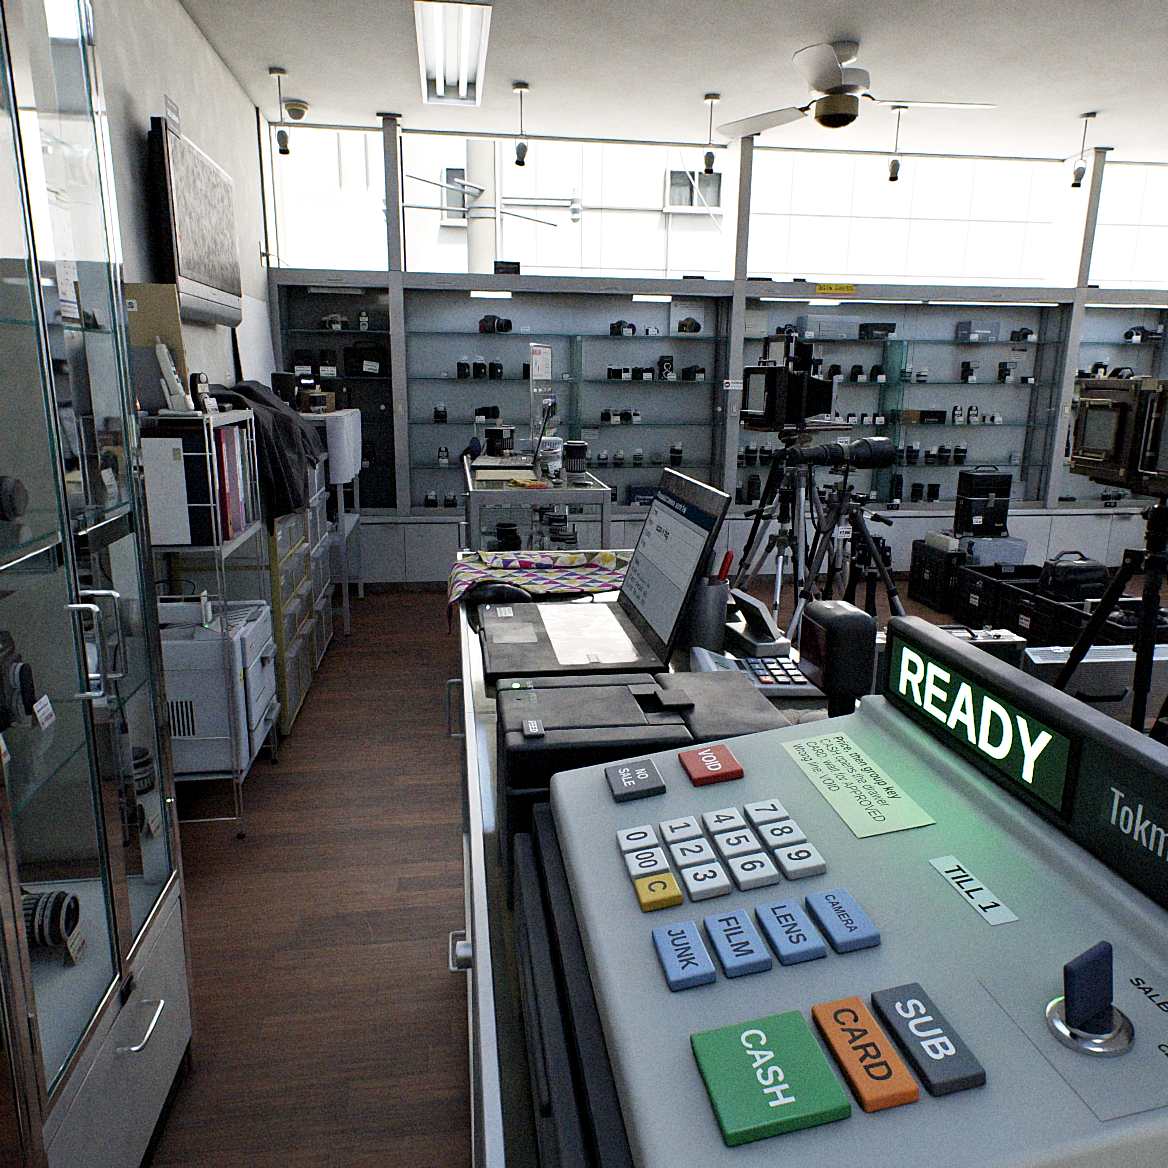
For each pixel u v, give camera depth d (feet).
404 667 13.055
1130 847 1.187
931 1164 0.888
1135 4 10.717
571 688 2.289
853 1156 0.908
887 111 14.997
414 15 11.171
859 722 1.847
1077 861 1.254
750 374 13.318
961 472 16.617
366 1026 5.931
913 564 17.266
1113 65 12.786
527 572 5.416
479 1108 2.389
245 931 6.914
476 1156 3.145
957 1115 0.936
